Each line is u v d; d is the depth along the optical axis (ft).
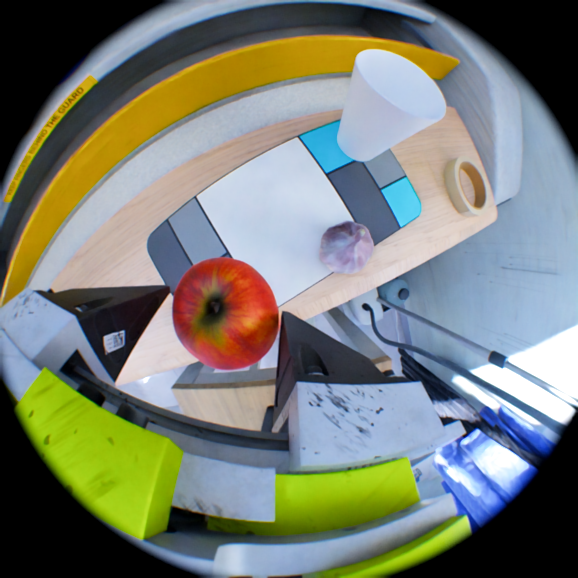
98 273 0.623
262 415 0.821
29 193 0.527
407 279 3.446
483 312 1.712
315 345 0.225
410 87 0.324
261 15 0.462
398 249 0.713
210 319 0.270
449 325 2.520
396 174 0.653
